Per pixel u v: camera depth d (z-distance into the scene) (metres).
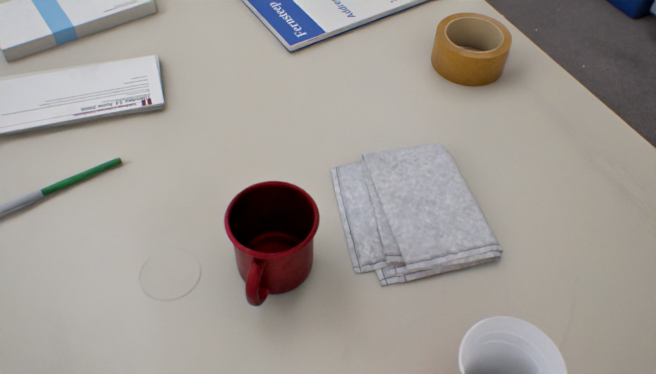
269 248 0.628
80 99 0.757
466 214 0.651
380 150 0.731
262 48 0.855
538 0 2.295
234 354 0.555
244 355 0.555
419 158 0.703
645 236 0.658
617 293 0.610
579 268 0.628
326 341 0.566
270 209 0.614
